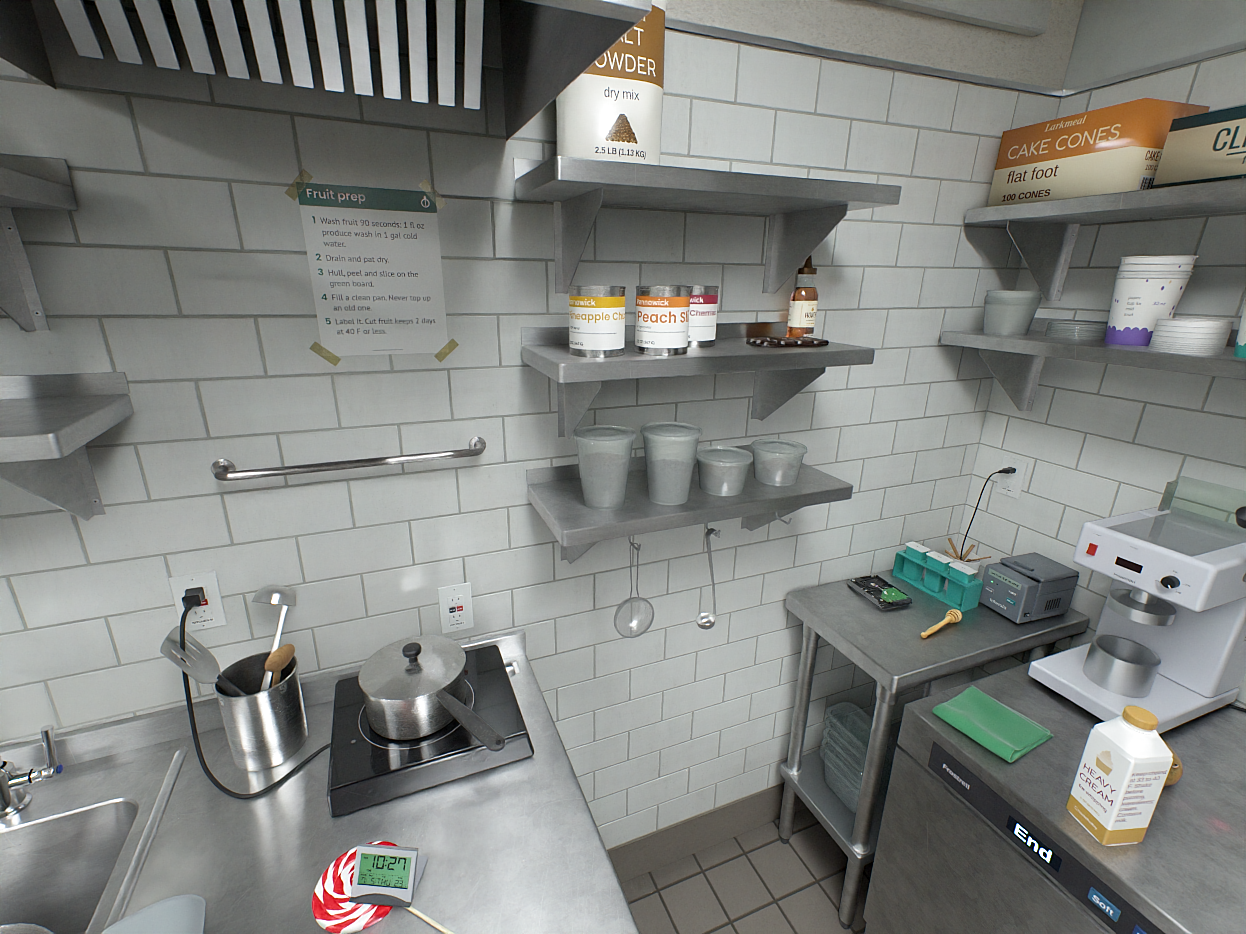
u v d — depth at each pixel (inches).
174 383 37.95
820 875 70.90
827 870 71.51
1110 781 37.90
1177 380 53.16
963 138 56.22
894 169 54.27
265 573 43.60
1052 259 59.65
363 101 37.30
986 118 56.55
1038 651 63.87
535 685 49.80
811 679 66.33
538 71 32.56
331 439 42.53
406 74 37.75
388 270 40.61
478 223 41.96
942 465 69.54
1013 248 63.16
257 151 36.04
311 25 35.28
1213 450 51.49
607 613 57.02
